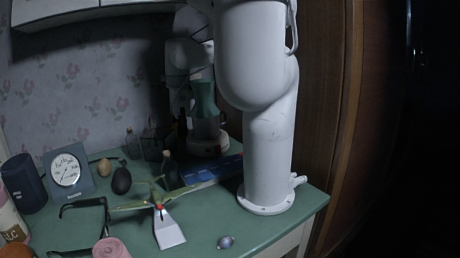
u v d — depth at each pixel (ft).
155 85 2.334
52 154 1.257
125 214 1.200
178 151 2.095
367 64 1.326
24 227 0.722
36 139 1.562
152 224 1.148
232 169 1.610
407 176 5.009
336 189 1.577
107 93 2.012
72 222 1.020
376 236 3.312
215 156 1.986
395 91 2.003
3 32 1.003
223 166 1.653
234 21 0.742
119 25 1.880
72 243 0.856
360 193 2.114
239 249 1.003
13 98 1.287
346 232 2.424
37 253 0.668
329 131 1.462
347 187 1.720
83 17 1.469
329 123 1.448
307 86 1.545
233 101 0.869
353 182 1.792
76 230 0.965
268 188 1.232
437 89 5.638
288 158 1.217
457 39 4.407
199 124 1.941
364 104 1.445
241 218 1.235
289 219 1.206
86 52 1.745
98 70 1.884
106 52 1.884
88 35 1.703
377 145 1.989
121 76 2.063
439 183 4.328
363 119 1.505
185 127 2.194
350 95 1.275
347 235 2.524
